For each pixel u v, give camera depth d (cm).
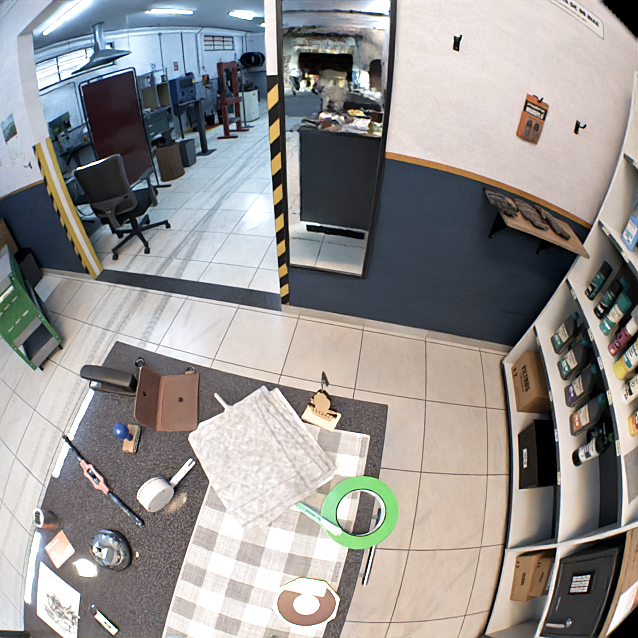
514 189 89.7
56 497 35.6
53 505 34.2
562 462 73.4
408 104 80.0
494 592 70.8
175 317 186.6
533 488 97.7
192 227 257.6
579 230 86.7
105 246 249.5
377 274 147.5
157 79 406.8
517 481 102.5
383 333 177.0
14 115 85.3
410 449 130.6
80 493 37.6
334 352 168.8
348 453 46.1
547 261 107.2
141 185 346.5
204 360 165.6
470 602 71.0
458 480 117.1
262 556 34.7
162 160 318.6
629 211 53.1
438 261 130.8
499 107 66.8
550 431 110.7
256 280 207.6
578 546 44.9
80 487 38.4
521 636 32.2
